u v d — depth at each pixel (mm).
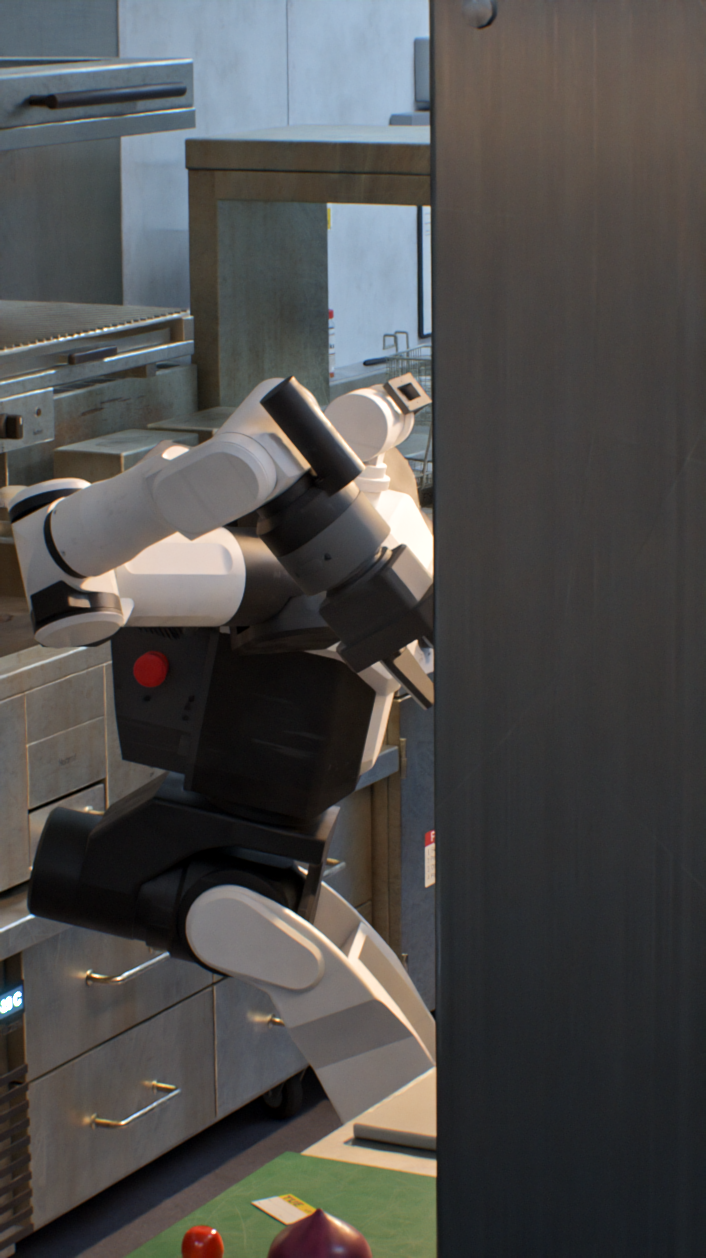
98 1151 4658
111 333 5287
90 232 5962
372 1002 3434
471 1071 835
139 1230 4946
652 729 796
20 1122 4432
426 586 2848
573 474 794
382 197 5792
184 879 3453
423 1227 2425
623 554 792
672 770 796
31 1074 4492
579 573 798
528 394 795
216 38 6287
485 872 823
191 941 3433
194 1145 5291
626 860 805
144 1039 4743
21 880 4430
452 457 807
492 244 793
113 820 3444
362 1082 3478
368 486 3381
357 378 6637
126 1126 4630
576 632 801
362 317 6882
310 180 5849
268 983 3434
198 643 3359
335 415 3346
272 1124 5380
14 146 4770
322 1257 2256
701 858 796
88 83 4923
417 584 2841
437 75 791
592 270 782
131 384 5811
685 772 794
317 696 3334
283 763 3367
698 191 767
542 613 804
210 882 3449
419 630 2834
